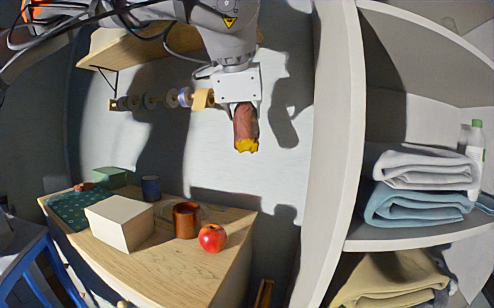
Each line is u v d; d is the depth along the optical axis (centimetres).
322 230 25.1
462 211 15.6
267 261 67.6
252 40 29.6
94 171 72.2
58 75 85.1
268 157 62.2
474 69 11.2
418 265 24.3
